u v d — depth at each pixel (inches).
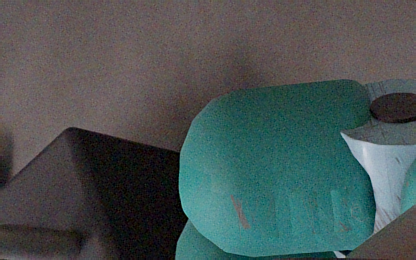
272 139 3.91
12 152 11.86
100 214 7.94
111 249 7.76
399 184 3.80
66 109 11.26
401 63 8.13
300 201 3.89
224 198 3.93
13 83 12.13
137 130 10.31
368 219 3.92
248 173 3.90
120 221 8.06
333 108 3.95
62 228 8.17
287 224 3.95
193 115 9.76
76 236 8.00
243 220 3.94
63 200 8.24
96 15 11.21
